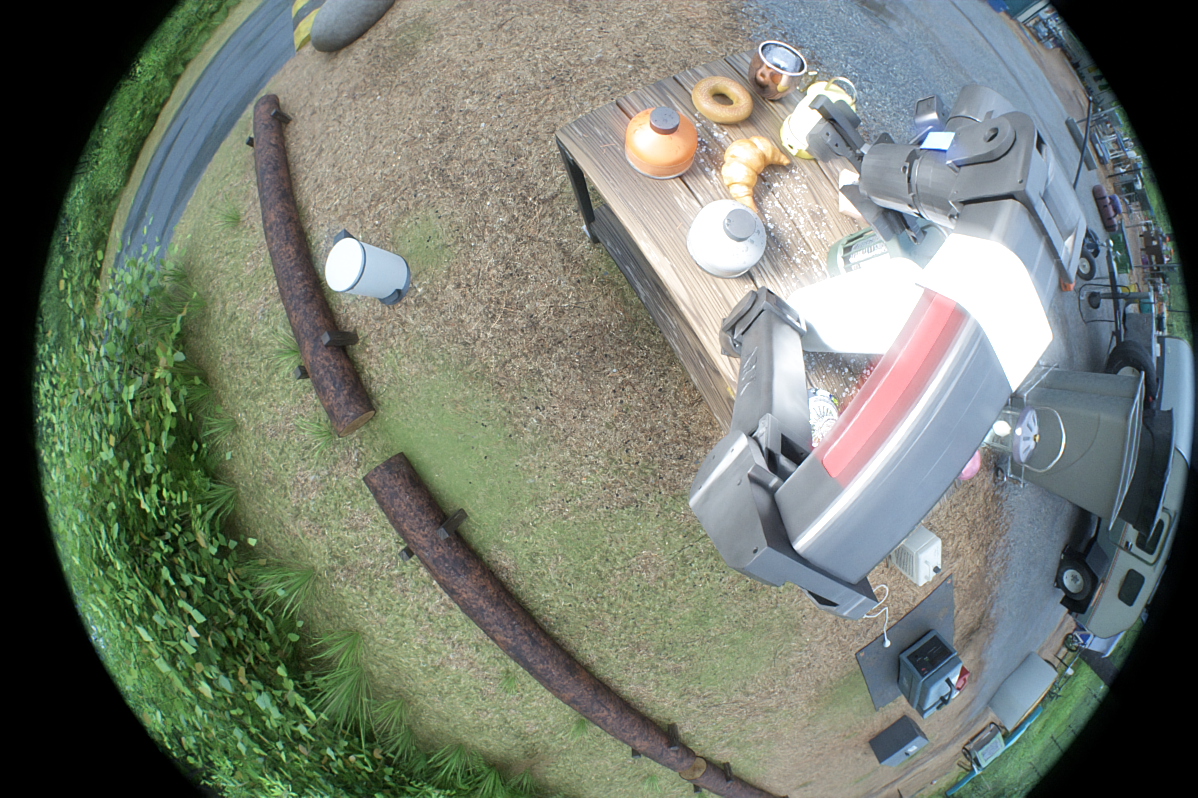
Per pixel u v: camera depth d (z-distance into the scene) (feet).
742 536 0.463
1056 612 4.050
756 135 1.563
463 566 3.584
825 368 1.682
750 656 4.111
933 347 0.344
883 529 0.380
